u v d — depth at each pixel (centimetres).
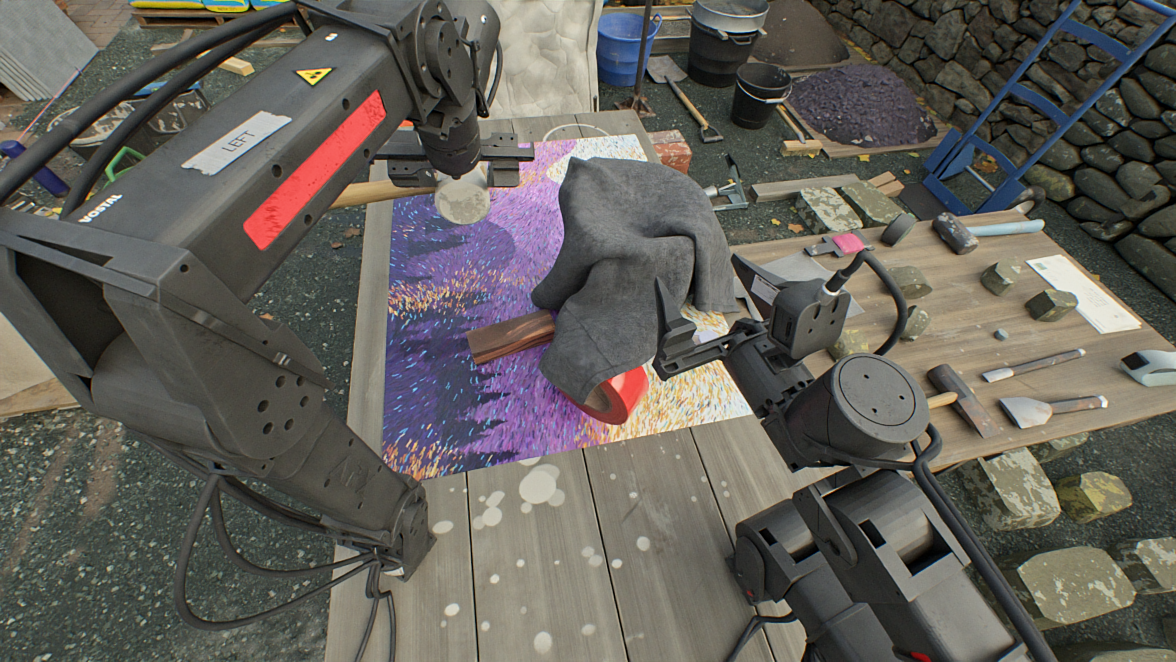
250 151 19.9
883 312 97.1
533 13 192.0
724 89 296.6
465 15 35.6
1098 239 226.6
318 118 22.3
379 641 46.5
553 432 60.4
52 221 16.4
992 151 213.6
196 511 26.7
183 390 18.1
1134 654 115.5
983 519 143.0
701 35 275.2
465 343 67.9
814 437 30.4
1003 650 26.5
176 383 17.9
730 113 279.3
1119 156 215.9
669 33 337.4
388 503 39.4
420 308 71.3
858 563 30.1
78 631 115.1
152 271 15.3
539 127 103.0
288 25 313.5
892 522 29.4
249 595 121.4
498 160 48.8
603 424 61.5
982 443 80.4
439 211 55.7
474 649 46.5
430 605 48.5
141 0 293.6
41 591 119.6
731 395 65.1
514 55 201.3
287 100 22.2
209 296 17.0
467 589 49.6
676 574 51.4
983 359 91.2
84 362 18.8
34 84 244.1
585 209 58.1
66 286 19.2
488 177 54.0
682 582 51.0
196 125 20.7
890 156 260.6
